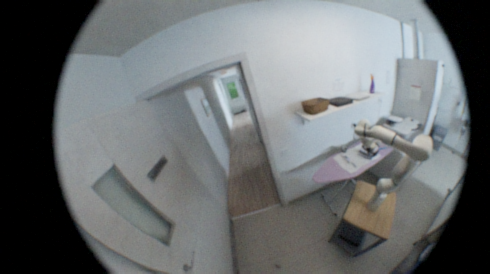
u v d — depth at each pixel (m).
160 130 0.846
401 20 0.767
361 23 0.811
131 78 0.648
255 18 0.697
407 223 0.743
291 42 0.819
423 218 0.637
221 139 3.212
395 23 0.831
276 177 1.355
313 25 0.781
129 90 0.665
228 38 0.726
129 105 0.558
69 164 0.143
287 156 1.271
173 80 0.746
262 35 0.762
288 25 0.757
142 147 0.605
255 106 0.968
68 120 0.193
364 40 0.896
